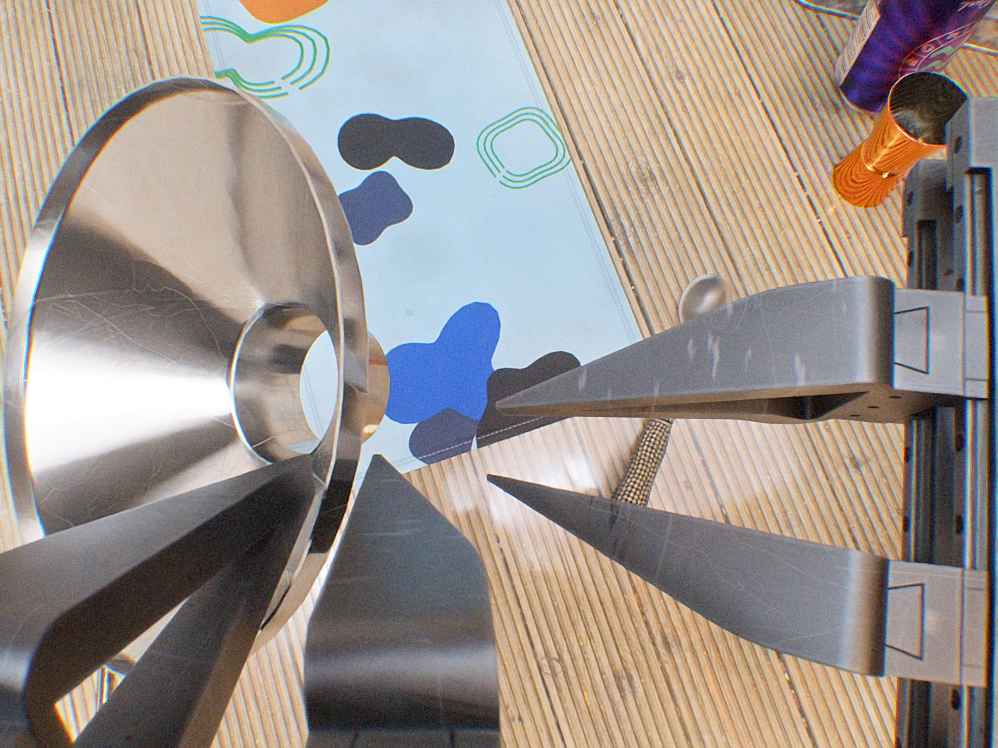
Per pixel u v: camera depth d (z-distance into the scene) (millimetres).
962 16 355
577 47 472
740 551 121
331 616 72
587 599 391
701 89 462
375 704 67
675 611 388
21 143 468
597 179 449
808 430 409
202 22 483
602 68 468
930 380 122
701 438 409
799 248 435
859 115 455
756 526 397
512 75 466
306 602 394
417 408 416
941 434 143
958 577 115
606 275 432
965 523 120
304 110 465
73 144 467
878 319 119
